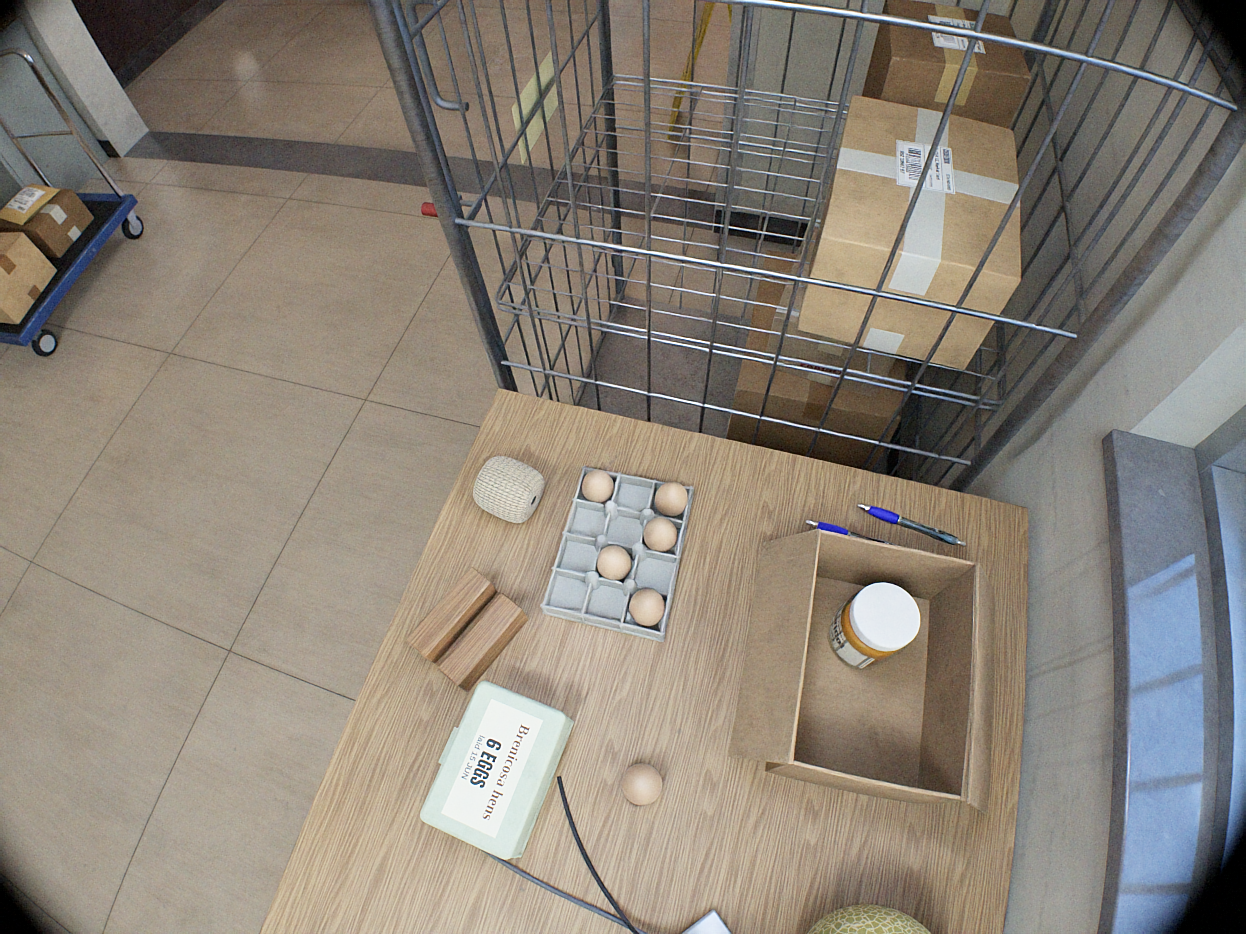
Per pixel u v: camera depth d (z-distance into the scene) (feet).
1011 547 2.573
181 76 10.207
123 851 4.415
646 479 2.736
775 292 4.774
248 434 6.290
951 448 4.037
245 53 10.364
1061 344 2.760
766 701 2.041
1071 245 2.437
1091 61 1.450
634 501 2.768
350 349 6.750
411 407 6.325
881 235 2.462
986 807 1.908
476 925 2.035
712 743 2.289
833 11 1.580
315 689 5.015
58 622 5.391
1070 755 1.956
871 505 2.709
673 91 8.743
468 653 2.354
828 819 2.136
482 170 8.105
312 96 9.375
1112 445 2.068
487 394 6.347
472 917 2.048
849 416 4.288
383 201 7.934
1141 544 1.875
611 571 2.474
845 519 2.685
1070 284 2.770
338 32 10.402
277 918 2.057
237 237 7.820
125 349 7.011
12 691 5.073
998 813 2.092
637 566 2.602
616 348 5.846
